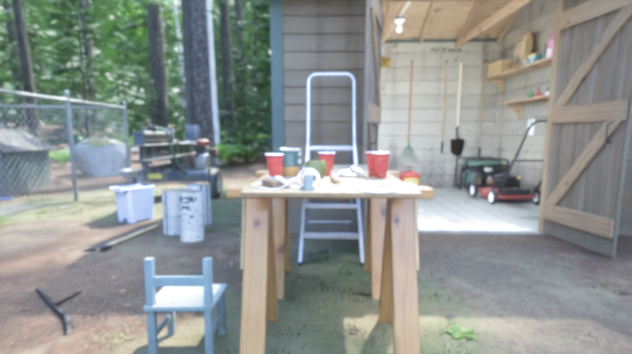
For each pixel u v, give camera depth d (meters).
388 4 5.613
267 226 1.573
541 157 5.141
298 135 3.526
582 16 3.114
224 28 13.658
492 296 2.233
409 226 1.567
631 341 1.786
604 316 2.010
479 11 5.836
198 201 3.309
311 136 3.525
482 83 6.450
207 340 1.596
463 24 6.077
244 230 1.576
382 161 1.778
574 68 3.211
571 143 3.246
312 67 3.446
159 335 1.800
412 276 1.537
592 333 1.839
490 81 6.209
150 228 3.697
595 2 3.006
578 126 3.174
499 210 4.724
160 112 14.954
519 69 5.252
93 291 2.300
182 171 5.367
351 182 1.653
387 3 5.694
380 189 1.397
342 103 3.483
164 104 15.976
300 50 3.428
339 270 2.624
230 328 1.857
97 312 2.034
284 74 3.463
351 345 1.709
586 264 2.792
